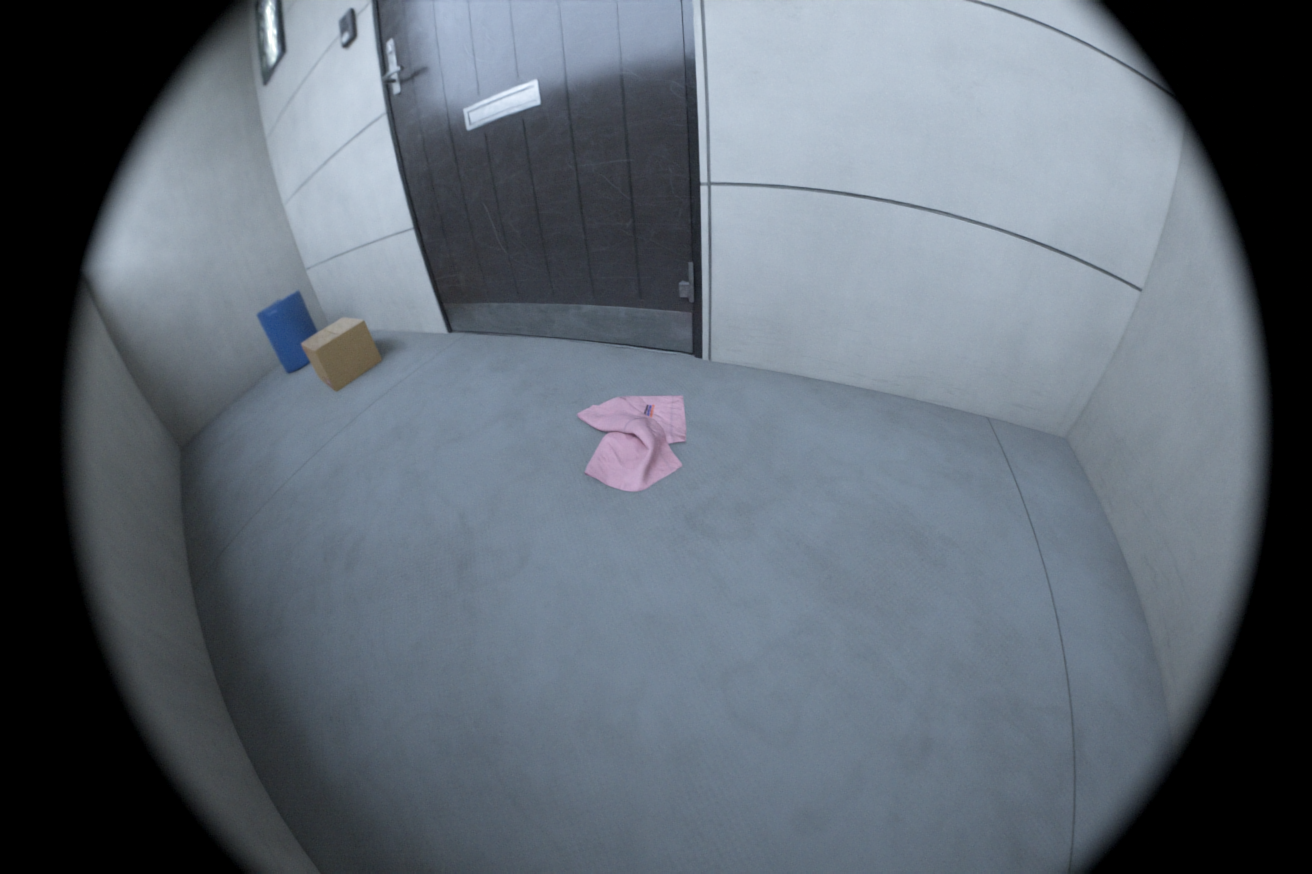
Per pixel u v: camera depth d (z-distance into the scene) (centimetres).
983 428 69.7
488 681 38.5
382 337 142.7
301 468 72.5
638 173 71.7
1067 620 32.6
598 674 40.0
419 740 30.8
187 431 92.6
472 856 20.6
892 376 78.9
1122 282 36.7
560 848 23.0
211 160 64.5
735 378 89.8
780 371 91.0
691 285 83.6
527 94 64.0
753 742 32.4
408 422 84.9
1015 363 61.7
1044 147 32.9
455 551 54.6
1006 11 19.8
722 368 93.8
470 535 57.2
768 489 62.1
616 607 47.3
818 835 22.7
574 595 48.9
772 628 43.4
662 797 28.2
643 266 87.2
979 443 66.0
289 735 25.3
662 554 53.7
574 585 50.1
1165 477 28.2
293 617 40.8
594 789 28.9
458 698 36.1
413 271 116.1
